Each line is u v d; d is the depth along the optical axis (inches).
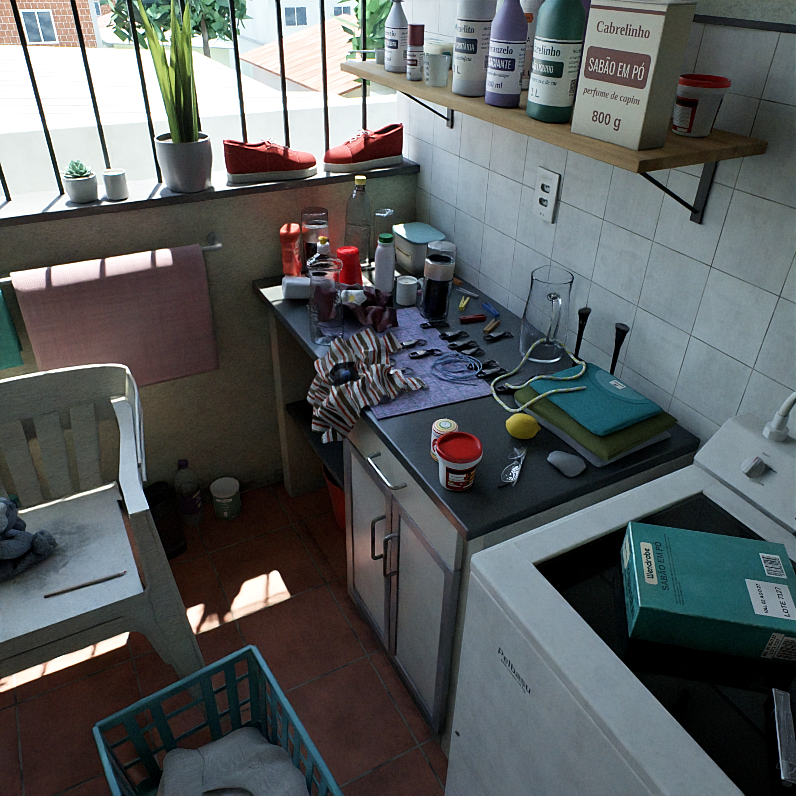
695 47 48.06
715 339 52.77
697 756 30.15
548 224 66.63
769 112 44.57
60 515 67.66
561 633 35.44
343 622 80.61
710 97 44.01
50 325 69.99
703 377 54.71
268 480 100.40
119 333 73.97
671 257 54.52
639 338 59.79
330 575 86.58
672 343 56.65
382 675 74.85
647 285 57.46
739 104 46.25
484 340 69.72
